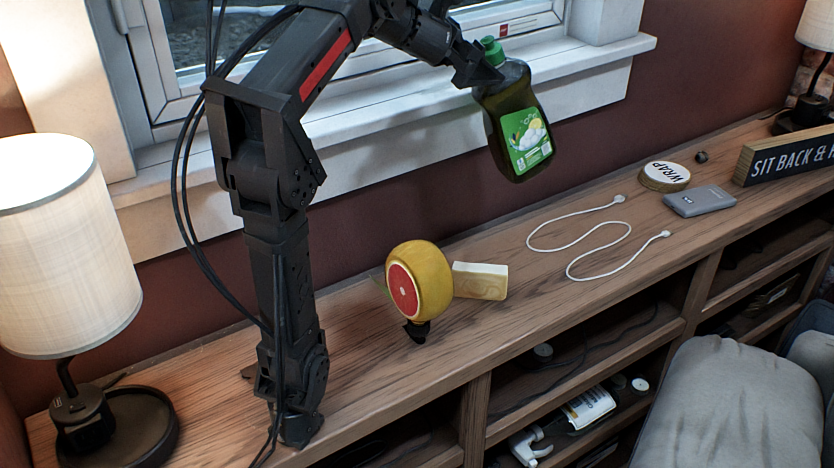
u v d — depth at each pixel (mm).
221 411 877
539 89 1097
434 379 918
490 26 1070
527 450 1329
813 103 1444
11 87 684
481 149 1120
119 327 685
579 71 1093
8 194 686
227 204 877
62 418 773
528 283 1083
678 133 1437
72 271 617
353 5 679
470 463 1131
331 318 1020
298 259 697
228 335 992
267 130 588
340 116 916
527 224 1218
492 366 977
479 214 1205
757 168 1294
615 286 1074
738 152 1430
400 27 793
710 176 1350
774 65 1516
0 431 730
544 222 1223
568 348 1284
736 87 1473
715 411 1030
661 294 1396
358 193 1019
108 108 730
